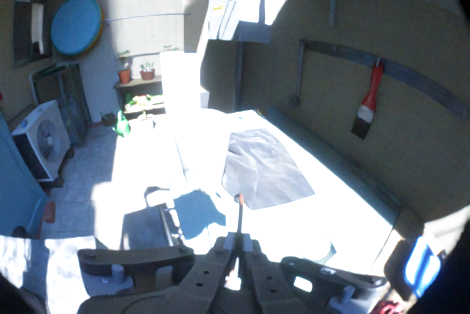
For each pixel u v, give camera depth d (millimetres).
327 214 258
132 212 987
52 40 1171
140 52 2021
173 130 489
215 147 462
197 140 439
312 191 315
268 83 754
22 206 461
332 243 198
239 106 968
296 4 484
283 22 573
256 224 259
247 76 908
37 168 780
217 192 327
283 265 56
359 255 154
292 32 548
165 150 442
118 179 1244
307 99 559
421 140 184
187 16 1846
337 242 196
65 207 838
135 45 1947
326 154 431
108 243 719
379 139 314
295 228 243
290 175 365
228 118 620
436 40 92
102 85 1970
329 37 411
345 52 372
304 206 285
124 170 1353
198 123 422
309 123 568
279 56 648
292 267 51
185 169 383
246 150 451
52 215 688
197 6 1454
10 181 414
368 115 328
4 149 417
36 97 1026
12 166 477
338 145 456
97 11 1339
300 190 323
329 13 378
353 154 402
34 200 633
